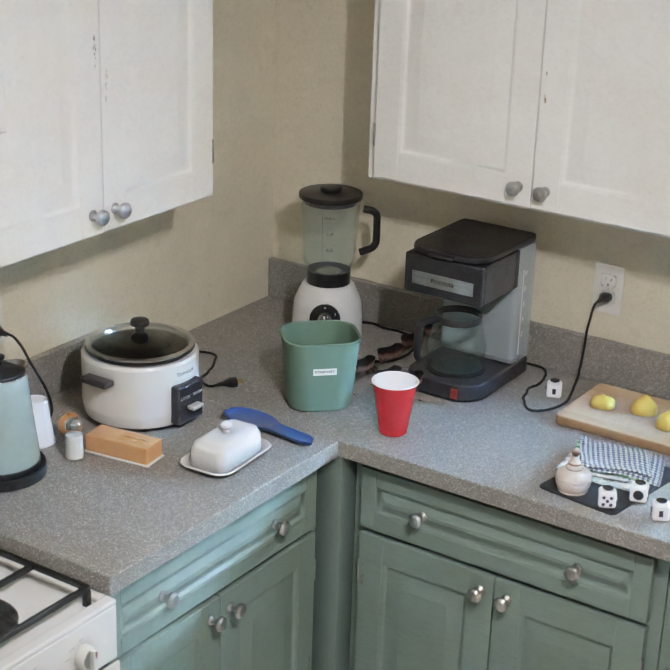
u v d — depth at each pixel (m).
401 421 3.181
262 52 3.721
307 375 3.262
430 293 3.323
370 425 3.251
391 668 3.338
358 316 3.635
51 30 2.664
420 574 3.209
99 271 3.414
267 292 3.981
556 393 3.402
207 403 3.334
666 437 3.182
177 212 3.594
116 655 2.677
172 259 3.620
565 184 3.067
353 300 3.613
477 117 3.133
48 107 2.702
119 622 2.754
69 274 3.334
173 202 3.053
